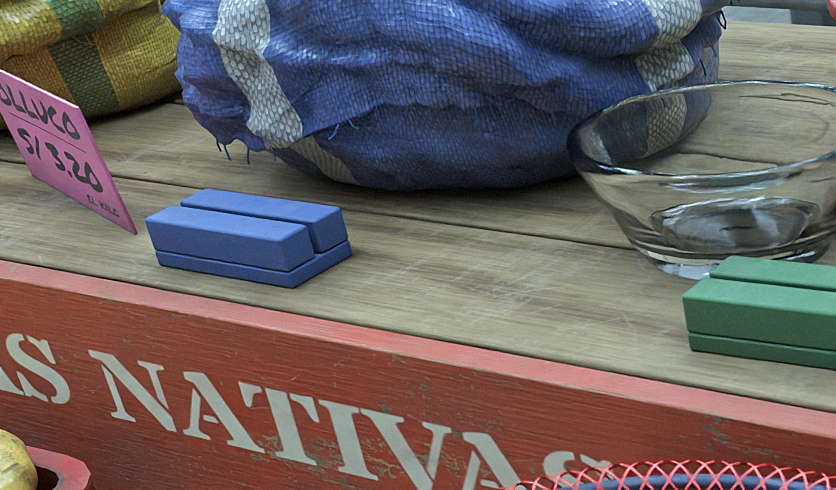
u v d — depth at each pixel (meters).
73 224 1.095
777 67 1.191
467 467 0.904
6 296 1.046
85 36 1.201
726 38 1.259
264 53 0.977
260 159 1.157
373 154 1.013
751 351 0.826
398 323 0.912
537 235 0.996
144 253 1.039
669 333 0.864
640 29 0.957
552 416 0.849
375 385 0.908
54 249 1.062
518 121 0.988
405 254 0.990
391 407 0.911
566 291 0.921
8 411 1.117
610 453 0.842
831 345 0.802
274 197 1.098
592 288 0.920
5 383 1.099
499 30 0.935
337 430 0.945
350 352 0.904
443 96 0.966
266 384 0.957
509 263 0.961
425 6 0.929
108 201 1.071
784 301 0.809
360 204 1.065
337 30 0.955
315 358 0.922
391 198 1.067
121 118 1.270
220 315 0.950
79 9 1.176
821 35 1.239
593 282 0.926
